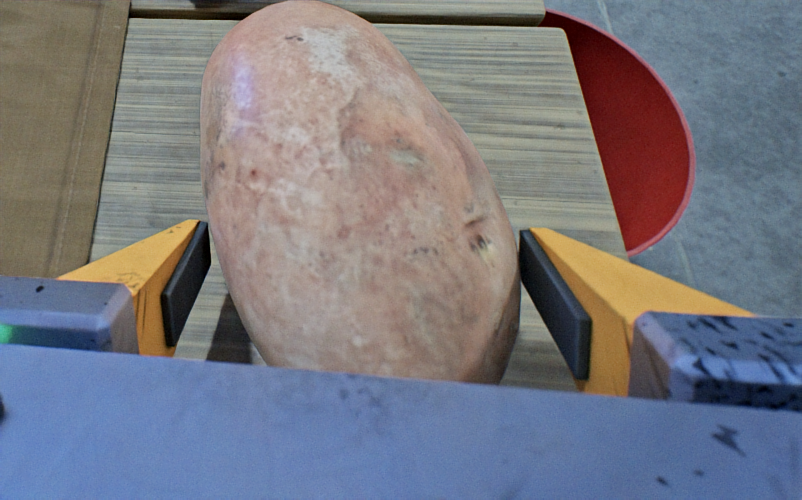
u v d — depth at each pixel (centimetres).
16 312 8.6
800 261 85.7
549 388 14.0
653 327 7.1
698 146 95.1
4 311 8.6
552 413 5.8
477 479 5.2
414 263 10.2
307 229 10.7
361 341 10.0
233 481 5.4
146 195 16.9
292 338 10.6
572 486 5.0
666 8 108.3
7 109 18.4
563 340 9.7
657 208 57.8
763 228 88.3
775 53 102.5
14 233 16.4
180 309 11.3
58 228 16.4
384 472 5.3
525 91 17.8
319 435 5.8
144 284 9.9
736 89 99.6
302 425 5.9
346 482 5.3
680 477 5.0
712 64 102.1
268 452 5.7
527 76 18.1
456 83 18.1
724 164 93.4
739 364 6.3
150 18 20.7
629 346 7.8
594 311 8.9
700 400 6.4
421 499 5.0
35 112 18.3
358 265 10.2
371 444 5.6
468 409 6.0
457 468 5.3
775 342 6.6
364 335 10.0
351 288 10.2
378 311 10.0
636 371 7.4
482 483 5.1
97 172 17.2
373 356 10.0
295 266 10.7
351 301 10.1
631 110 64.8
